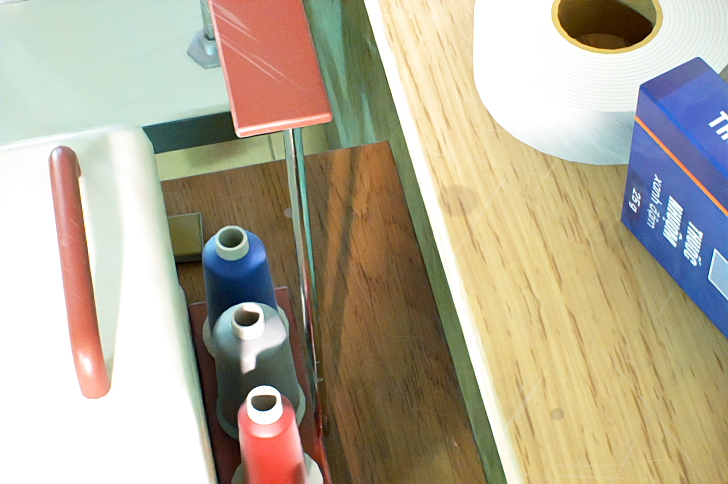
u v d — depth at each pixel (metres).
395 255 1.268
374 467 1.157
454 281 0.514
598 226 0.519
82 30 1.425
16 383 0.879
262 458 1.057
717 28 0.535
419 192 1.518
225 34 0.749
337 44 1.983
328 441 1.170
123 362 0.885
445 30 0.573
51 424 0.866
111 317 0.903
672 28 0.535
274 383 1.102
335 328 1.229
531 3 0.544
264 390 1.044
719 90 0.469
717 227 0.466
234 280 1.117
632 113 0.515
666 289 0.504
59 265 0.926
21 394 0.875
